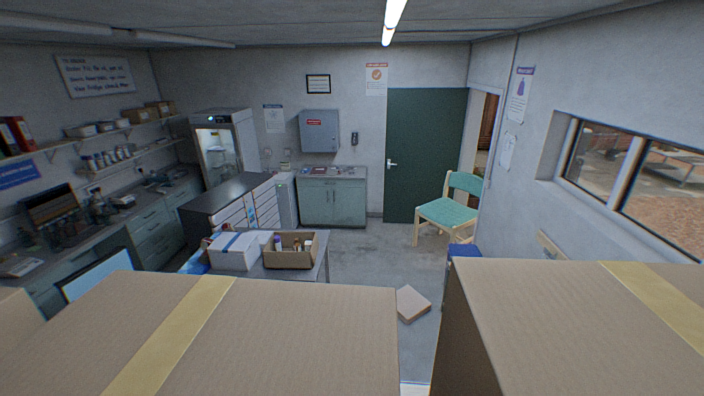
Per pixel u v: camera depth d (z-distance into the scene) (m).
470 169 4.081
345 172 4.121
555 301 0.254
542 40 1.996
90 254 3.118
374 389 0.235
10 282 2.083
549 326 0.230
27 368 0.253
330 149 3.996
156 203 3.339
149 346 0.273
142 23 1.741
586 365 0.200
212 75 3.956
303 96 3.978
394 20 1.383
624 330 0.225
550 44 1.900
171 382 0.242
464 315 0.267
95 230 2.707
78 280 1.798
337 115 3.949
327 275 2.858
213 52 3.827
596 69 1.489
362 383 0.239
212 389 0.236
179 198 3.779
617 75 1.356
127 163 3.620
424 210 3.628
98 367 0.254
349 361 0.257
